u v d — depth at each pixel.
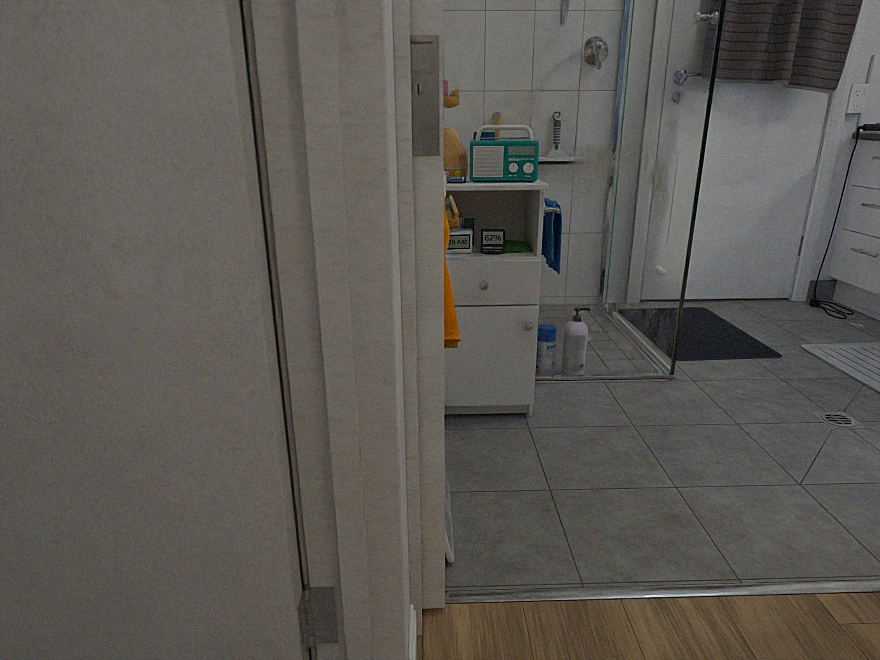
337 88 0.518
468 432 1.658
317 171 0.541
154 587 0.664
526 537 1.241
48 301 0.550
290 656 0.698
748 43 2.388
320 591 0.715
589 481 1.432
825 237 2.749
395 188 0.700
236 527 0.636
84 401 0.585
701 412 1.765
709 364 2.109
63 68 0.483
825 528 1.264
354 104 0.533
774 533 1.249
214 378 0.576
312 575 0.709
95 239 0.531
